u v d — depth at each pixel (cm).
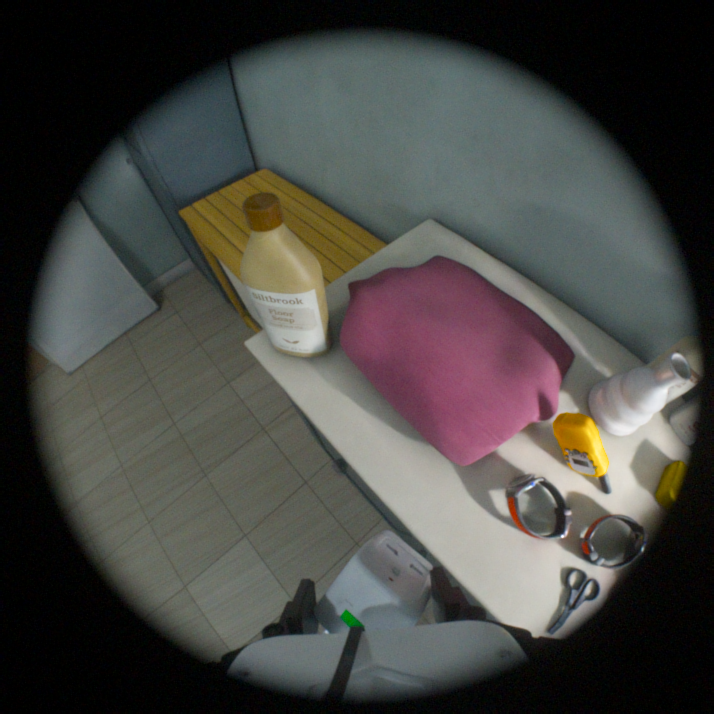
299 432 128.2
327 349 47.9
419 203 67.7
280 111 81.2
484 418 34.2
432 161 57.6
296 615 12.5
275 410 133.2
